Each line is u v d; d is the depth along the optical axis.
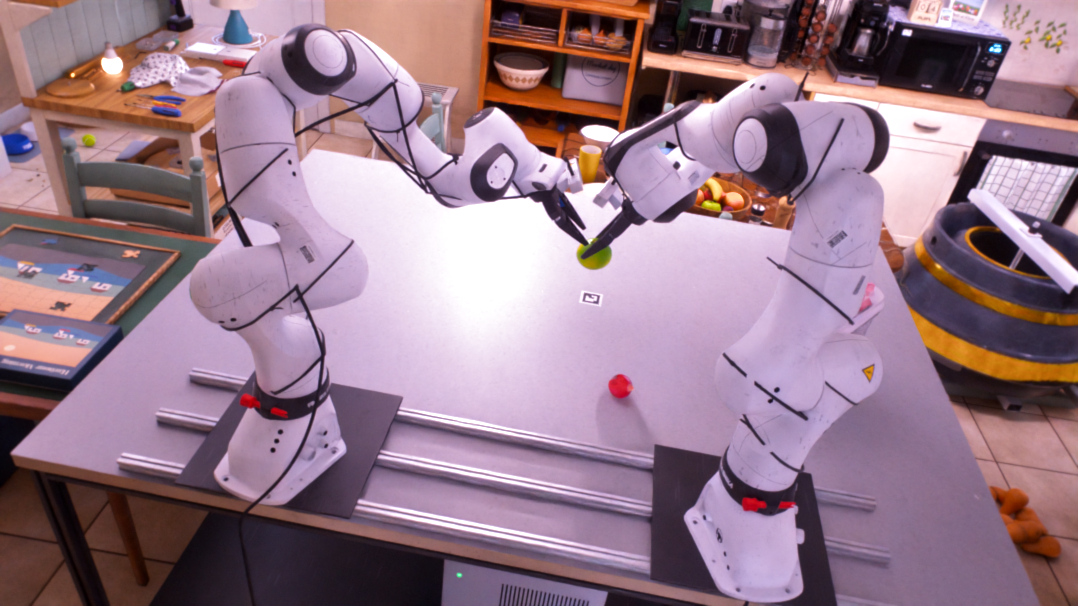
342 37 1.144
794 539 1.176
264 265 1.081
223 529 1.983
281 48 1.098
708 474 1.366
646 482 1.369
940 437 1.561
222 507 1.254
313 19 4.206
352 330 1.626
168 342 1.528
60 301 1.929
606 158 1.362
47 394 1.681
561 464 1.381
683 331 1.763
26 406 1.649
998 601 1.244
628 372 1.618
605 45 3.786
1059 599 2.386
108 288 1.995
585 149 2.717
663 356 1.677
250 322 1.092
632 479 1.371
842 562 1.273
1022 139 3.549
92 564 1.477
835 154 0.969
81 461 1.262
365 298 1.726
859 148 0.987
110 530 2.199
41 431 1.304
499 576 1.728
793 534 1.178
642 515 1.299
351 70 1.151
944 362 3.027
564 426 1.462
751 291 1.940
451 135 4.394
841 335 1.092
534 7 4.010
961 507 1.407
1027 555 2.518
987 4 3.780
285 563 1.923
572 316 1.761
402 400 1.469
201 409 1.389
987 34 3.437
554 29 3.927
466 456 1.370
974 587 1.261
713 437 1.484
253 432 1.210
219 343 1.543
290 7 4.214
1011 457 2.906
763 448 1.125
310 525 1.246
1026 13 3.781
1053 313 2.869
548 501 1.307
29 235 2.155
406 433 1.399
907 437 1.550
